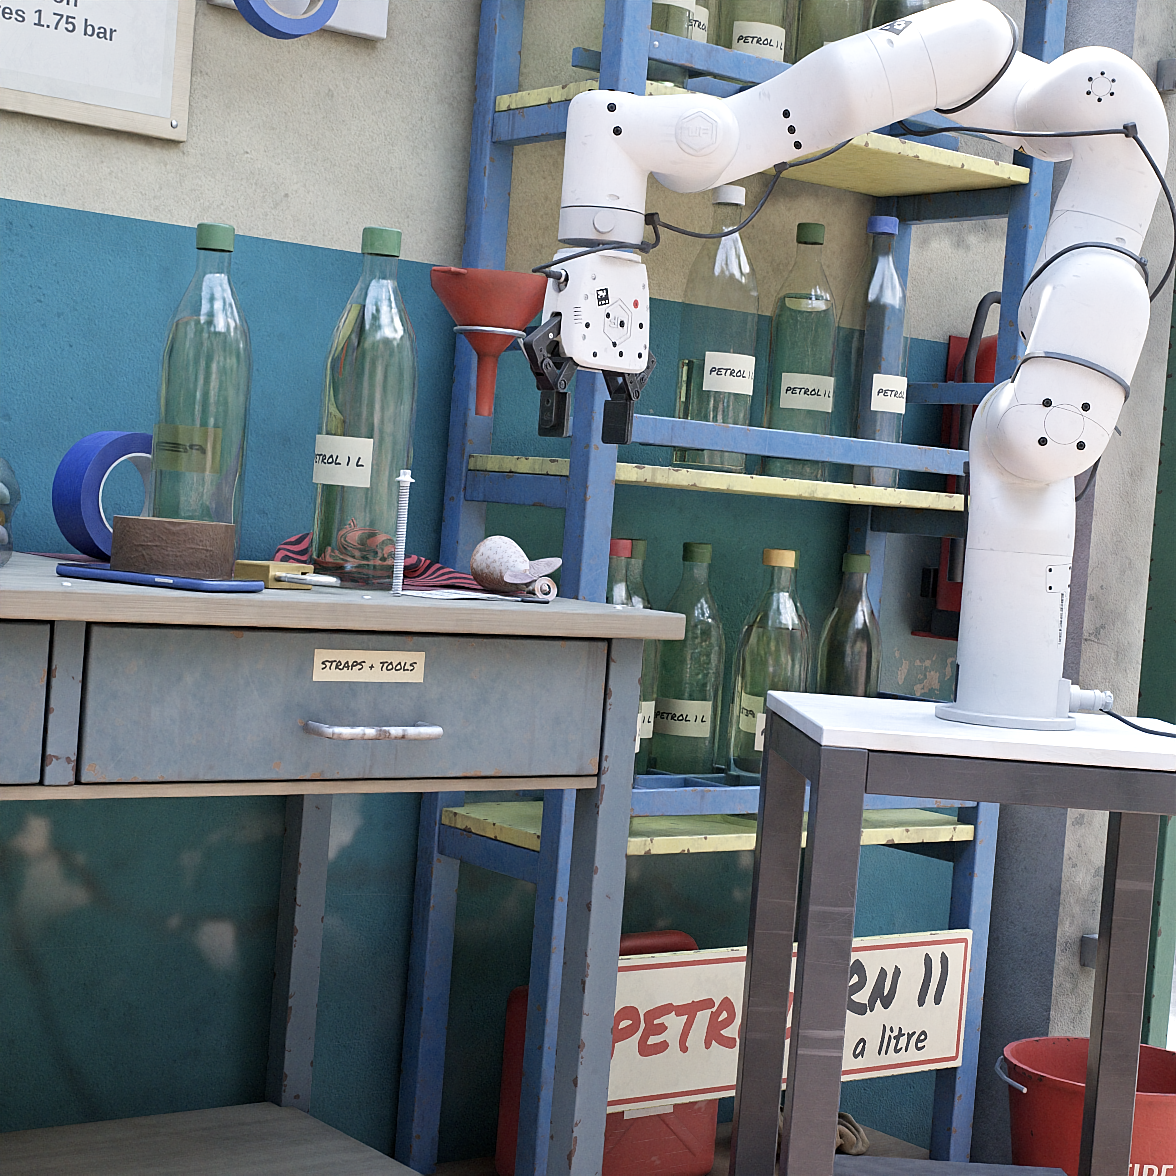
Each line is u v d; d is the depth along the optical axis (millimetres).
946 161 2455
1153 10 2866
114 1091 2215
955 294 2856
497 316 2177
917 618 2858
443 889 2379
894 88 1940
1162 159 1950
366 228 1849
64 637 1560
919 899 2900
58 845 2159
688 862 2653
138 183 2157
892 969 2483
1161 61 2873
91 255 2133
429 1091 2387
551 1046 2205
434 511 2395
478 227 2349
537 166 2443
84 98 2104
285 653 1666
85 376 2139
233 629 1639
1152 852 2151
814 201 2695
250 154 2228
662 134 1921
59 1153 2051
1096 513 2873
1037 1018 2909
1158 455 2940
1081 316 1877
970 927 2566
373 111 2311
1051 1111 2523
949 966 2539
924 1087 2933
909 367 2815
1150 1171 2493
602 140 1929
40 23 2072
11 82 2059
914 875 2891
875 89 1937
